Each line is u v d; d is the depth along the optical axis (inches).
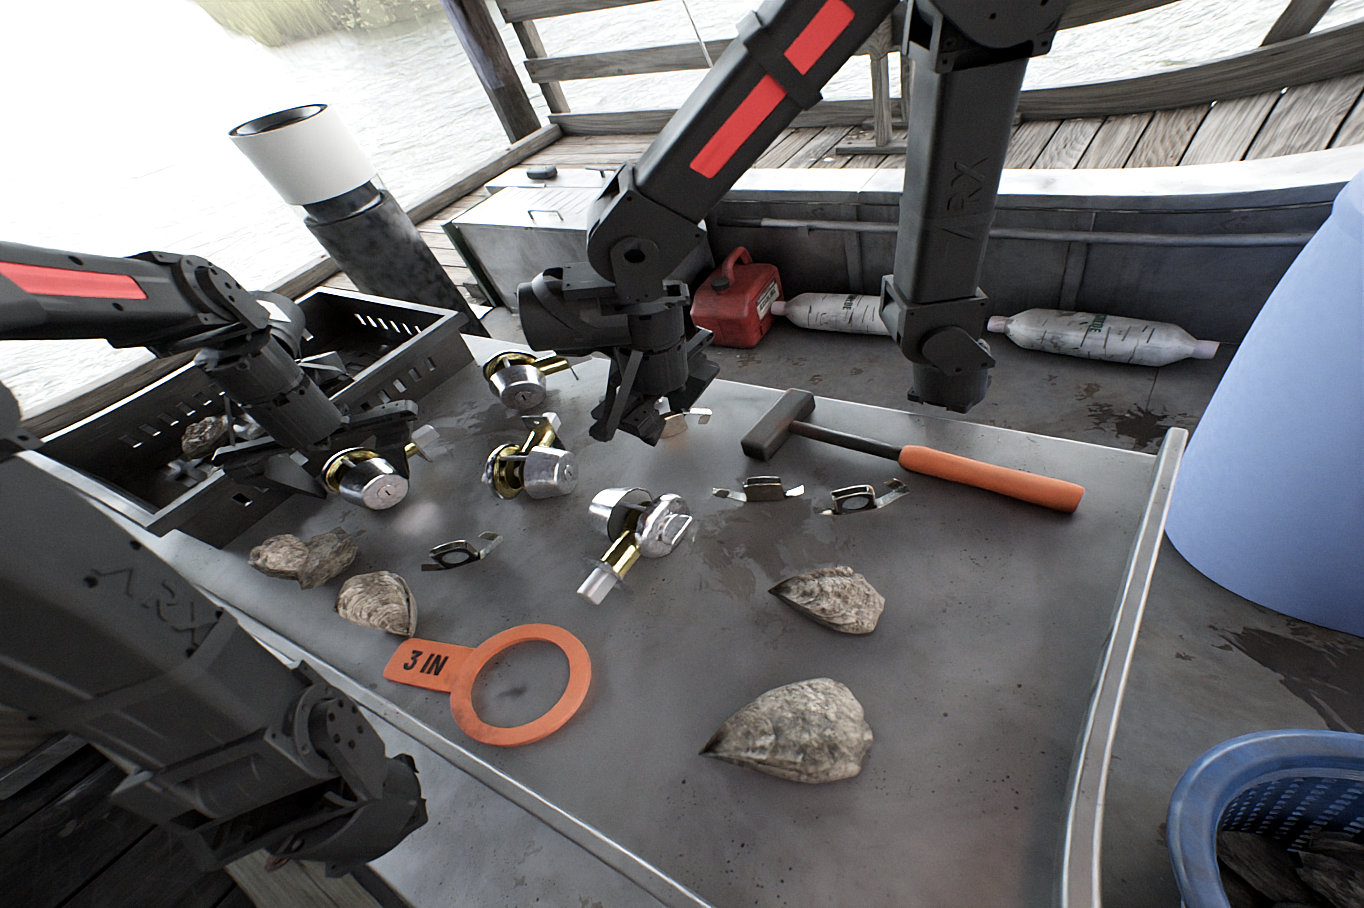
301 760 14.12
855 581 18.69
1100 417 60.91
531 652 20.16
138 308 15.93
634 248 17.23
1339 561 39.54
